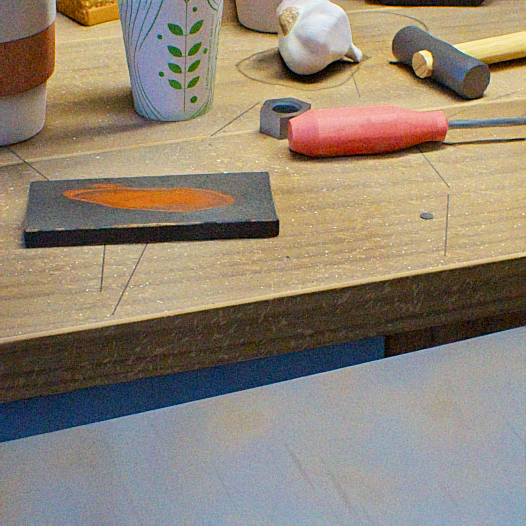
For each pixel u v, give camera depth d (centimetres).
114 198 69.2
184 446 57.0
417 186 73.5
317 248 67.1
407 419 58.8
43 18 74.4
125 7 77.5
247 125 80.8
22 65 74.6
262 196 69.7
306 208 71.0
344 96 85.1
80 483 54.6
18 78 74.9
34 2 73.1
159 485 54.6
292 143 75.9
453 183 73.9
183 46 78.0
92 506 53.3
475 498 54.0
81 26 96.9
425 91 86.1
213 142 78.5
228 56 91.4
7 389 60.9
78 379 61.9
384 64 90.3
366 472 55.5
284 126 78.4
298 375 68.2
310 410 59.4
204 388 66.6
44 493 54.0
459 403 59.9
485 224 69.6
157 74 79.2
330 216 70.2
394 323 66.5
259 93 85.4
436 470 55.6
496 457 56.4
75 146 78.0
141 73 79.7
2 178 74.0
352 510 53.3
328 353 68.0
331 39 85.6
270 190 70.4
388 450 56.8
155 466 55.7
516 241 68.0
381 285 64.9
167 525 52.4
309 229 68.9
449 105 84.1
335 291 64.2
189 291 63.3
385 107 76.7
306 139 75.4
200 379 66.2
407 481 55.0
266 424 58.4
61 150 77.5
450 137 79.5
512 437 57.7
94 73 88.5
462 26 97.7
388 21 98.4
